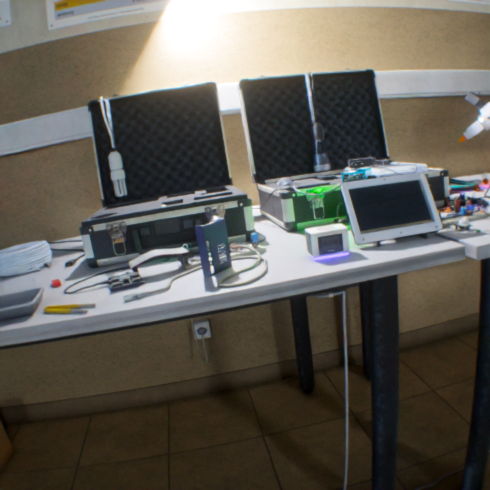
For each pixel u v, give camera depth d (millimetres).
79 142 1431
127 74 1405
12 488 1211
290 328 1723
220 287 680
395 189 816
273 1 1423
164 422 1555
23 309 654
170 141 1268
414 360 1723
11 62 1320
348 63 1519
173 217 933
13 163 1405
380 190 815
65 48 1345
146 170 1265
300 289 672
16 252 978
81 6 1314
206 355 1527
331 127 1358
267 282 671
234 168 1543
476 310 1867
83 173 1458
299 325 1541
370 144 1388
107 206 1184
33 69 1342
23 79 1344
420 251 712
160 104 1249
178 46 1411
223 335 1683
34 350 1571
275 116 1330
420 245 748
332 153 1374
